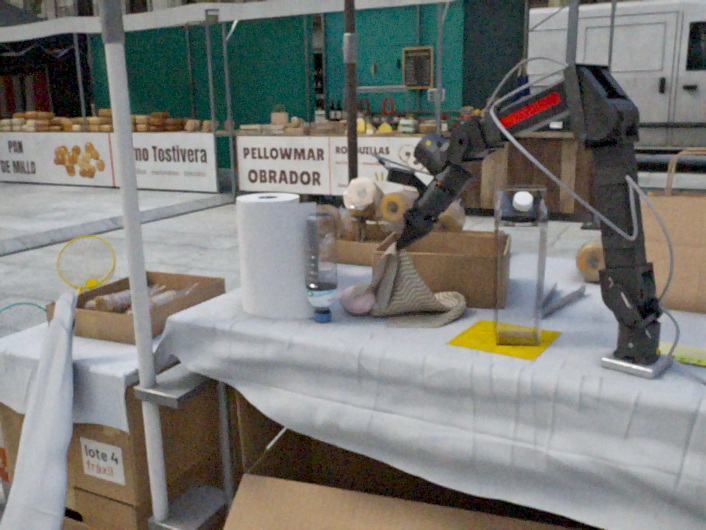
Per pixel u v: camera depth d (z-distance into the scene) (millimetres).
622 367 1042
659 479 961
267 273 1320
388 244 1537
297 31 9789
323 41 9510
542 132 6347
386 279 1307
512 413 1065
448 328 1260
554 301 1411
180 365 1470
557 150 6328
